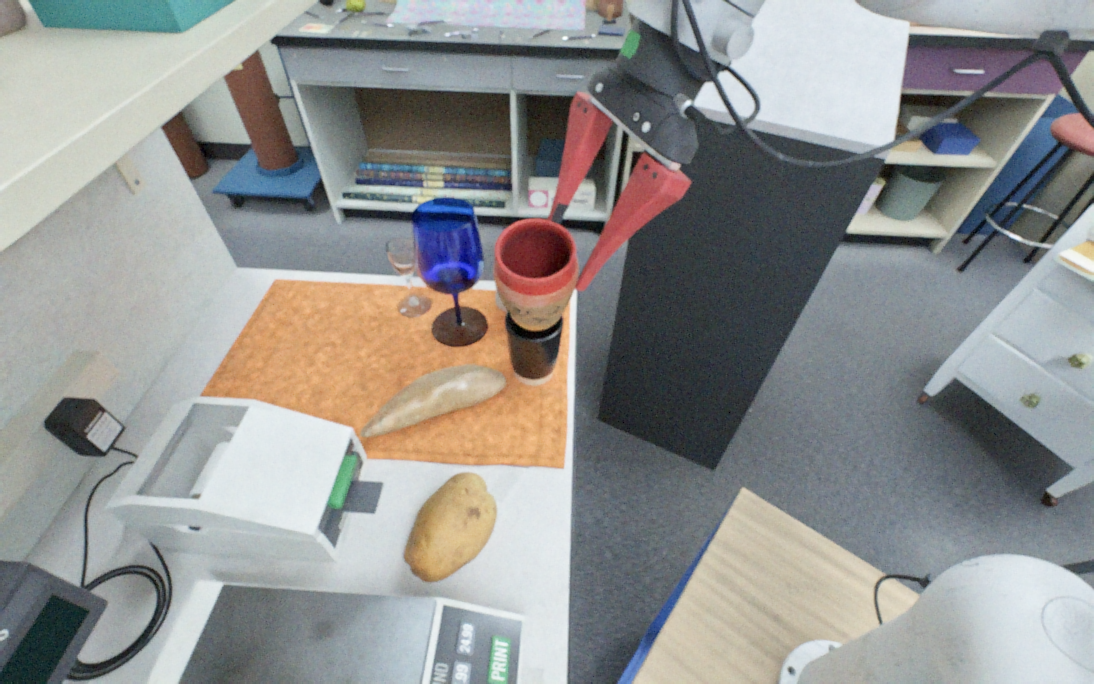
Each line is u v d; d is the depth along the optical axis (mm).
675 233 1092
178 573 539
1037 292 1363
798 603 591
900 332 2008
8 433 512
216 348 752
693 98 342
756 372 1240
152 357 703
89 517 578
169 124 2478
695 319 1222
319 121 2167
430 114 2557
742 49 302
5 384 516
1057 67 271
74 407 536
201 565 545
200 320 790
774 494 1537
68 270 576
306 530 484
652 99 333
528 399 682
